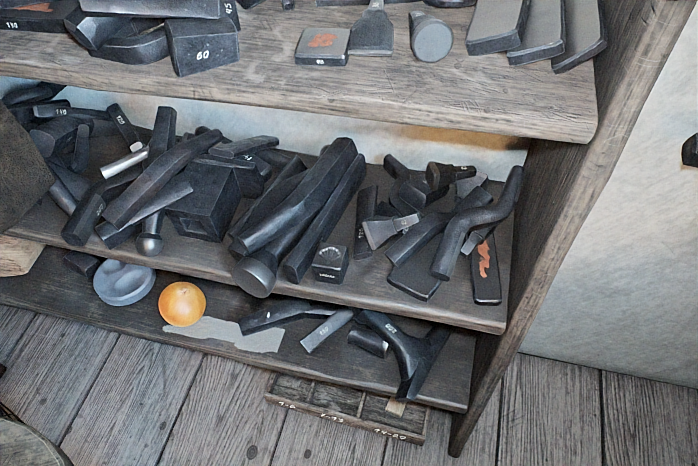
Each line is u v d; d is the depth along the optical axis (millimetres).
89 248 740
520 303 584
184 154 690
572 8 455
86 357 1172
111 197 777
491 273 667
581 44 412
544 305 1011
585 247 862
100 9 428
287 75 454
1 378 1141
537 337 1103
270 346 918
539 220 556
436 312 652
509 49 436
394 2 513
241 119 831
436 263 640
